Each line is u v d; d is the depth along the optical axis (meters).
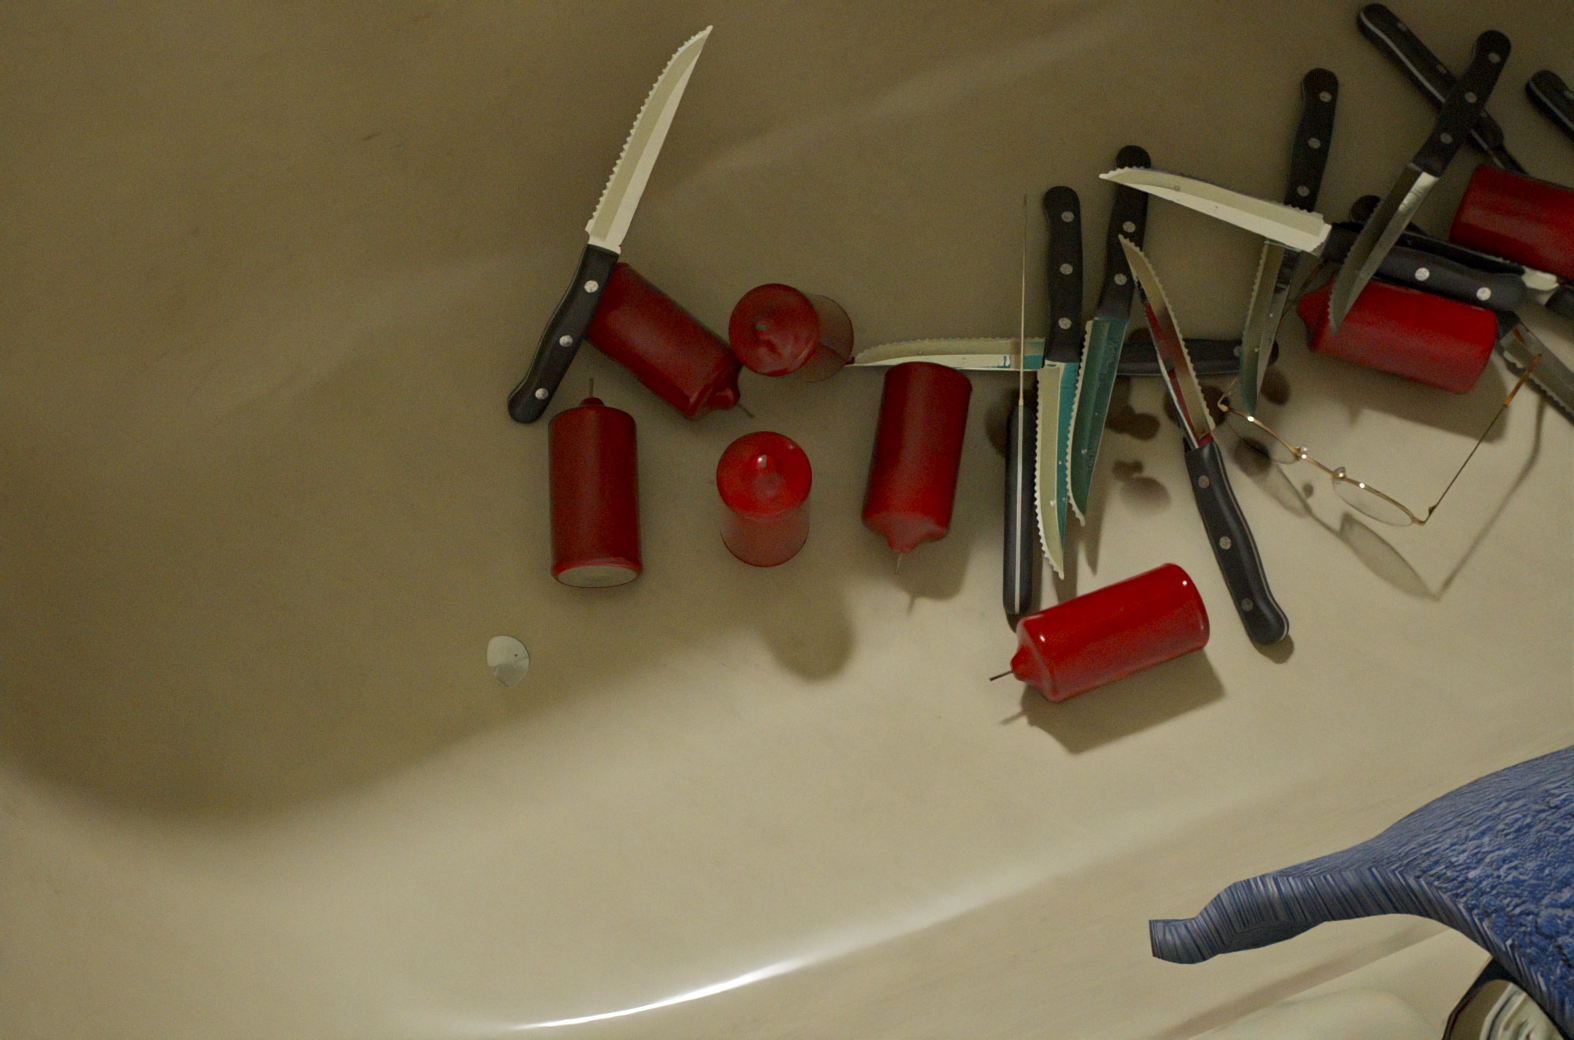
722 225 0.995
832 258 0.993
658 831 0.894
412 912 0.876
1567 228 0.933
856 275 0.990
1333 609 0.928
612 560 0.890
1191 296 0.986
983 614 0.930
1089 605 0.884
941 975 0.823
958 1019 0.716
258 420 0.950
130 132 0.790
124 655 0.883
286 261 0.913
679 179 0.988
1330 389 0.968
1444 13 1.038
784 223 0.997
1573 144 1.013
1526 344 0.966
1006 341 0.970
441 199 0.932
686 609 0.931
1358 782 0.873
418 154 0.897
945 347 0.969
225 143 0.827
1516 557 0.935
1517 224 0.944
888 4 0.947
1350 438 0.959
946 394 0.917
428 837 0.890
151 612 0.903
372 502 0.947
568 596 0.933
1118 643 0.875
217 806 0.875
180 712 0.888
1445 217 1.000
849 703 0.915
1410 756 0.880
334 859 0.882
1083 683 0.879
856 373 0.973
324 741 0.902
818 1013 0.825
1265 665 0.918
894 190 1.003
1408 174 0.964
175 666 0.897
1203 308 0.984
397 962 0.866
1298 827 0.845
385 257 0.944
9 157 0.761
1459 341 0.924
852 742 0.909
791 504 0.853
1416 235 0.955
